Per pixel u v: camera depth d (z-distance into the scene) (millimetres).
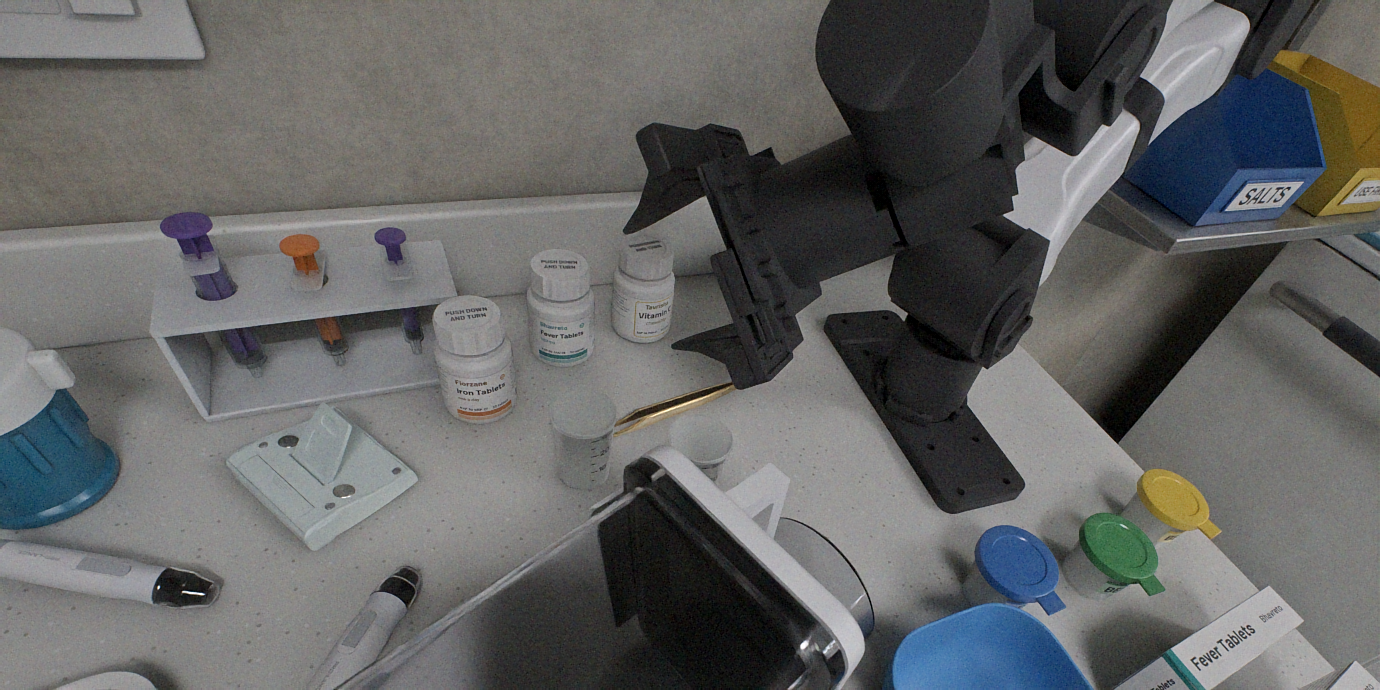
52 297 353
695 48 434
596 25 397
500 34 378
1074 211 385
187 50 312
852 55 212
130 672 274
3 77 296
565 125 433
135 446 344
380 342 424
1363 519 837
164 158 348
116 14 288
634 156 471
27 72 299
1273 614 354
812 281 316
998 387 536
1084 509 463
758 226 287
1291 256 841
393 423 390
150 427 354
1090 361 1066
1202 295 1073
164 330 317
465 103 397
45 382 282
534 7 375
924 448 454
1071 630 391
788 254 299
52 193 336
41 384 280
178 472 340
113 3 285
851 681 342
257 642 294
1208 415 983
